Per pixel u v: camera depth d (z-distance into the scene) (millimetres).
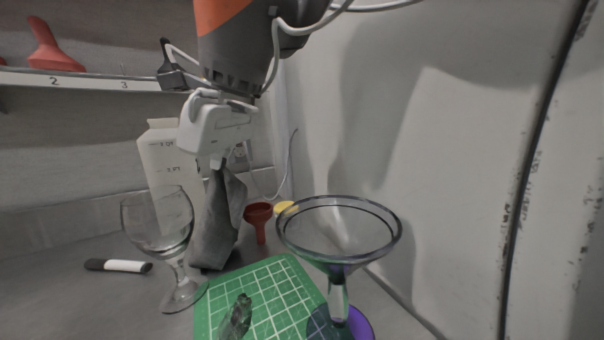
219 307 348
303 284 375
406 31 321
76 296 413
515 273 266
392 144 369
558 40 213
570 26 213
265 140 747
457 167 289
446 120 291
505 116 243
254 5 290
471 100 265
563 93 214
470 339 325
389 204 399
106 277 447
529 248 251
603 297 265
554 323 252
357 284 373
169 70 530
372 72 383
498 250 271
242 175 722
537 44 221
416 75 316
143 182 624
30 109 521
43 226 556
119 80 487
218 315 335
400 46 331
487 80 251
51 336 350
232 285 386
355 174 469
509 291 276
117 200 597
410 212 363
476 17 254
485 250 282
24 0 495
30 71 443
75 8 518
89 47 534
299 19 336
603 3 197
